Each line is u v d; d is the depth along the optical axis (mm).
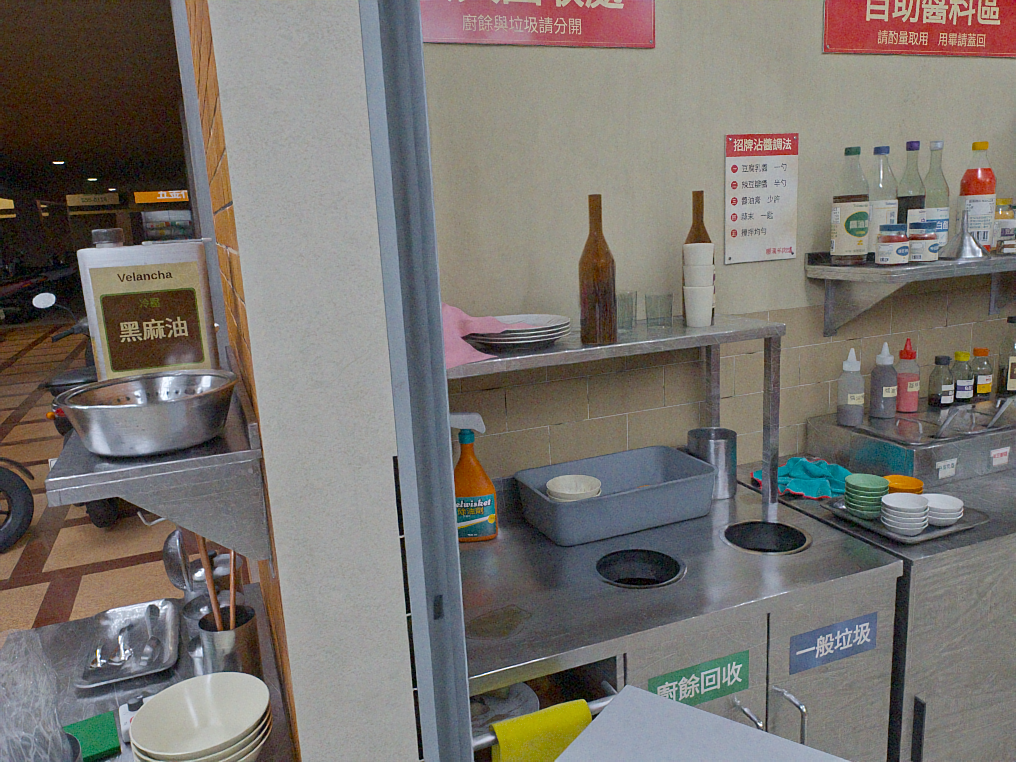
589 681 1363
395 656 977
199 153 2004
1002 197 2184
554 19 1621
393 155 924
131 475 856
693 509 1668
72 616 3203
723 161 1836
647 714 1033
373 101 851
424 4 1522
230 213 905
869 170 1997
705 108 1794
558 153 1683
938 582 1486
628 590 1382
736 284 1910
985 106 2102
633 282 1805
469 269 1656
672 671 1300
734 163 1841
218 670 1130
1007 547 1542
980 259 1844
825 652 1422
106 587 3449
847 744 1488
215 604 1086
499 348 1529
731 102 1816
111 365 1011
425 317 972
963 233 1878
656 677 1289
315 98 829
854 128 1957
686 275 1654
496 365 1424
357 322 887
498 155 1635
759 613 1332
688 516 1668
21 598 3388
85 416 856
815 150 1926
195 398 879
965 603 1526
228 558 1514
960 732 1591
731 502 1758
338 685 956
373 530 937
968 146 2105
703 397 1933
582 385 1804
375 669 970
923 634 1497
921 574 1465
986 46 2059
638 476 1850
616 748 972
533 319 1640
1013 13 2073
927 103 2028
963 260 1850
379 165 865
